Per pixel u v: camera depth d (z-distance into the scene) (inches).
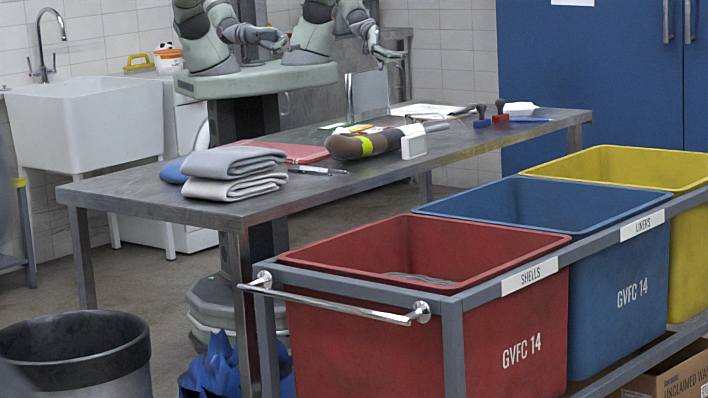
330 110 266.82
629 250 125.75
